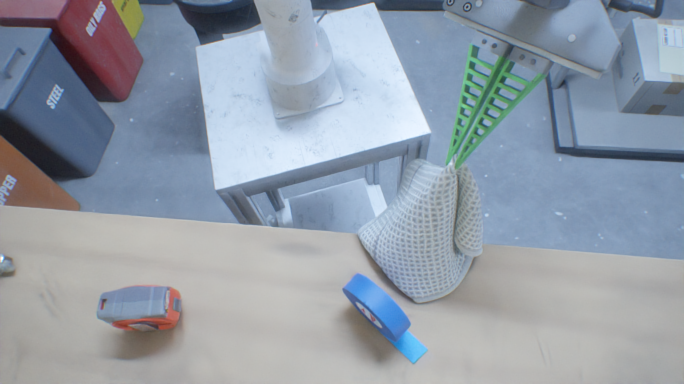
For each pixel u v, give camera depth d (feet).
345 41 2.783
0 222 2.220
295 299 1.908
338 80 2.636
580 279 1.847
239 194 2.448
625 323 1.753
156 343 1.871
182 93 6.456
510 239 4.993
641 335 1.728
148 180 5.787
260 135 2.493
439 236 1.630
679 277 1.819
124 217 2.173
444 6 1.331
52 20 4.980
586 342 1.732
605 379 1.667
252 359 1.807
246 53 2.807
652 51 5.017
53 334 1.927
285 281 1.950
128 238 2.117
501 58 1.264
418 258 1.711
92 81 6.046
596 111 5.395
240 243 2.055
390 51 2.711
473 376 1.708
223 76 2.730
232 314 1.901
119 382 1.809
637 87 4.986
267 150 2.440
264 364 1.794
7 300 2.020
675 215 4.965
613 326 1.751
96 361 1.857
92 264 2.069
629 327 1.745
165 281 1.998
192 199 5.594
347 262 1.967
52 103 5.026
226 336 1.859
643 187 5.155
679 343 1.704
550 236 4.971
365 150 2.389
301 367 1.776
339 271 1.951
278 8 1.974
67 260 2.089
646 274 1.835
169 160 5.910
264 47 2.476
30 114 4.731
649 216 4.985
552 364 1.705
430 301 1.856
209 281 1.980
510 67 1.286
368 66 2.668
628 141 5.162
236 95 2.648
